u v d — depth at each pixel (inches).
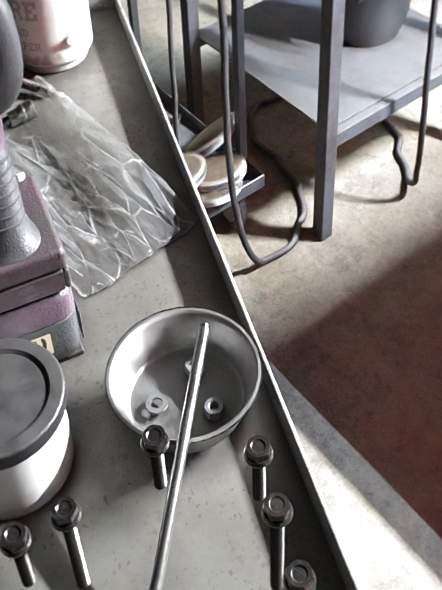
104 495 21.94
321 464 62.28
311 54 81.79
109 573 20.45
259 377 22.47
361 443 63.35
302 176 85.74
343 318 72.12
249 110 94.35
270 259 76.92
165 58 102.97
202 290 26.90
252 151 89.09
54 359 21.89
